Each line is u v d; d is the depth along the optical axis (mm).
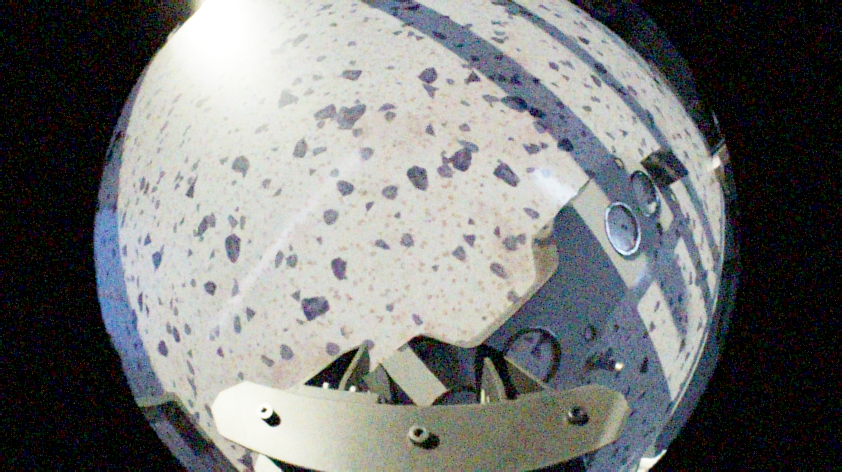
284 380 132
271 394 55
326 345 137
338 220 151
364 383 112
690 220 161
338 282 145
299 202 153
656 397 128
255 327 137
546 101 174
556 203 157
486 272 147
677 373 131
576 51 194
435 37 186
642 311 143
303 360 135
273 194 154
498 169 160
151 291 137
